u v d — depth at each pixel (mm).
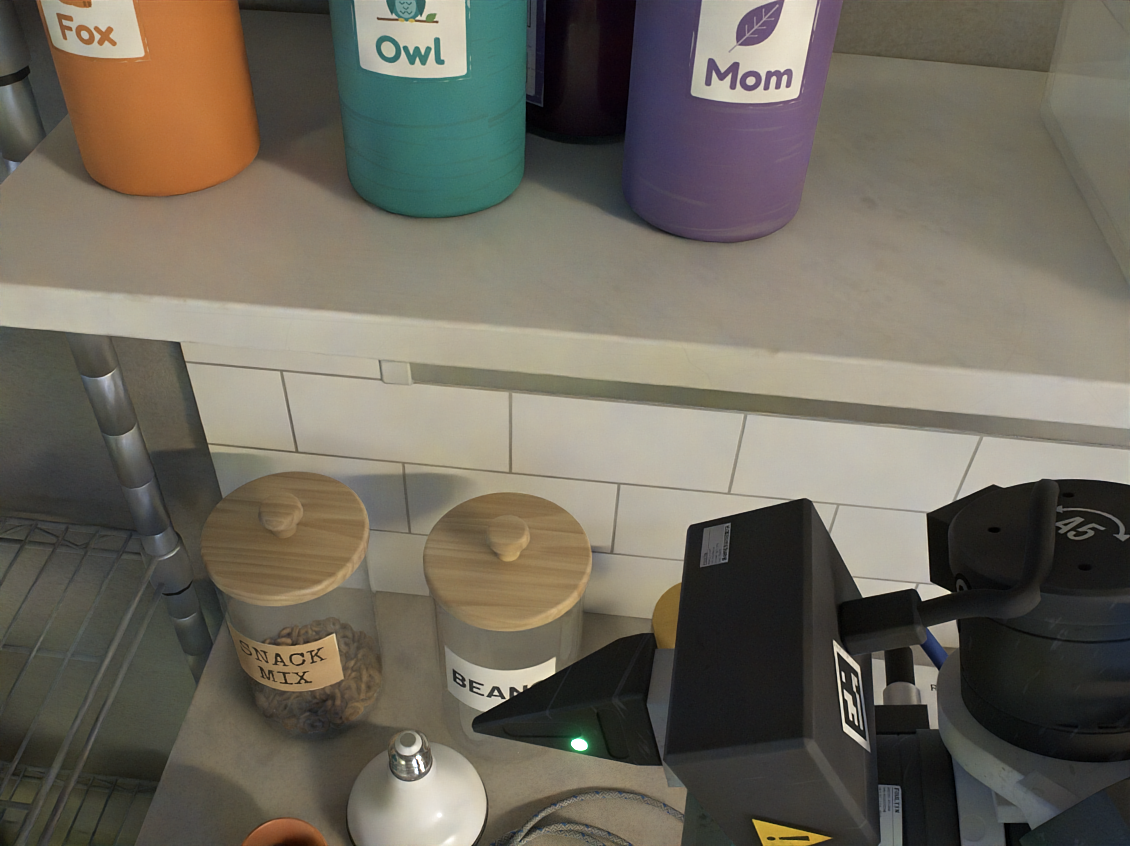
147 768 1101
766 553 236
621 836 684
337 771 710
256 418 704
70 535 832
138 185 376
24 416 741
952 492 688
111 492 789
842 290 356
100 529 769
